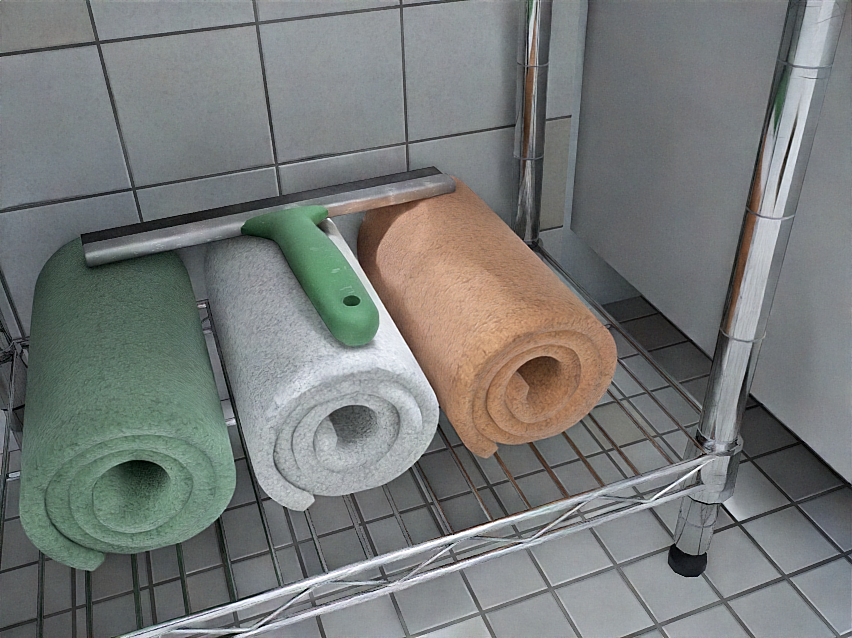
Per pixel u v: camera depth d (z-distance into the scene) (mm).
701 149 560
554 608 542
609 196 691
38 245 597
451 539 443
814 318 492
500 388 467
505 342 442
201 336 499
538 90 627
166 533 429
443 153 676
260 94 596
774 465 646
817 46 355
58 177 576
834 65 436
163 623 402
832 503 611
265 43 578
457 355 458
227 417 711
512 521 453
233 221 518
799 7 351
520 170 667
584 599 547
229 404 726
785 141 381
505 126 684
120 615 545
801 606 537
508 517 454
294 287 474
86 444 381
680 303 625
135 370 414
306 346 428
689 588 552
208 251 569
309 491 460
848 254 456
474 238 517
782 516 602
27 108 545
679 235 607
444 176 574
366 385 426
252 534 601
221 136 603
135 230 518
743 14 493
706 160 557
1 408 603
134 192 602
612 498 478
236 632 422
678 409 705
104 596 558
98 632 534
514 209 691
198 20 554
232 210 540
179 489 422
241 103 595
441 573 455
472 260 497
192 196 619
